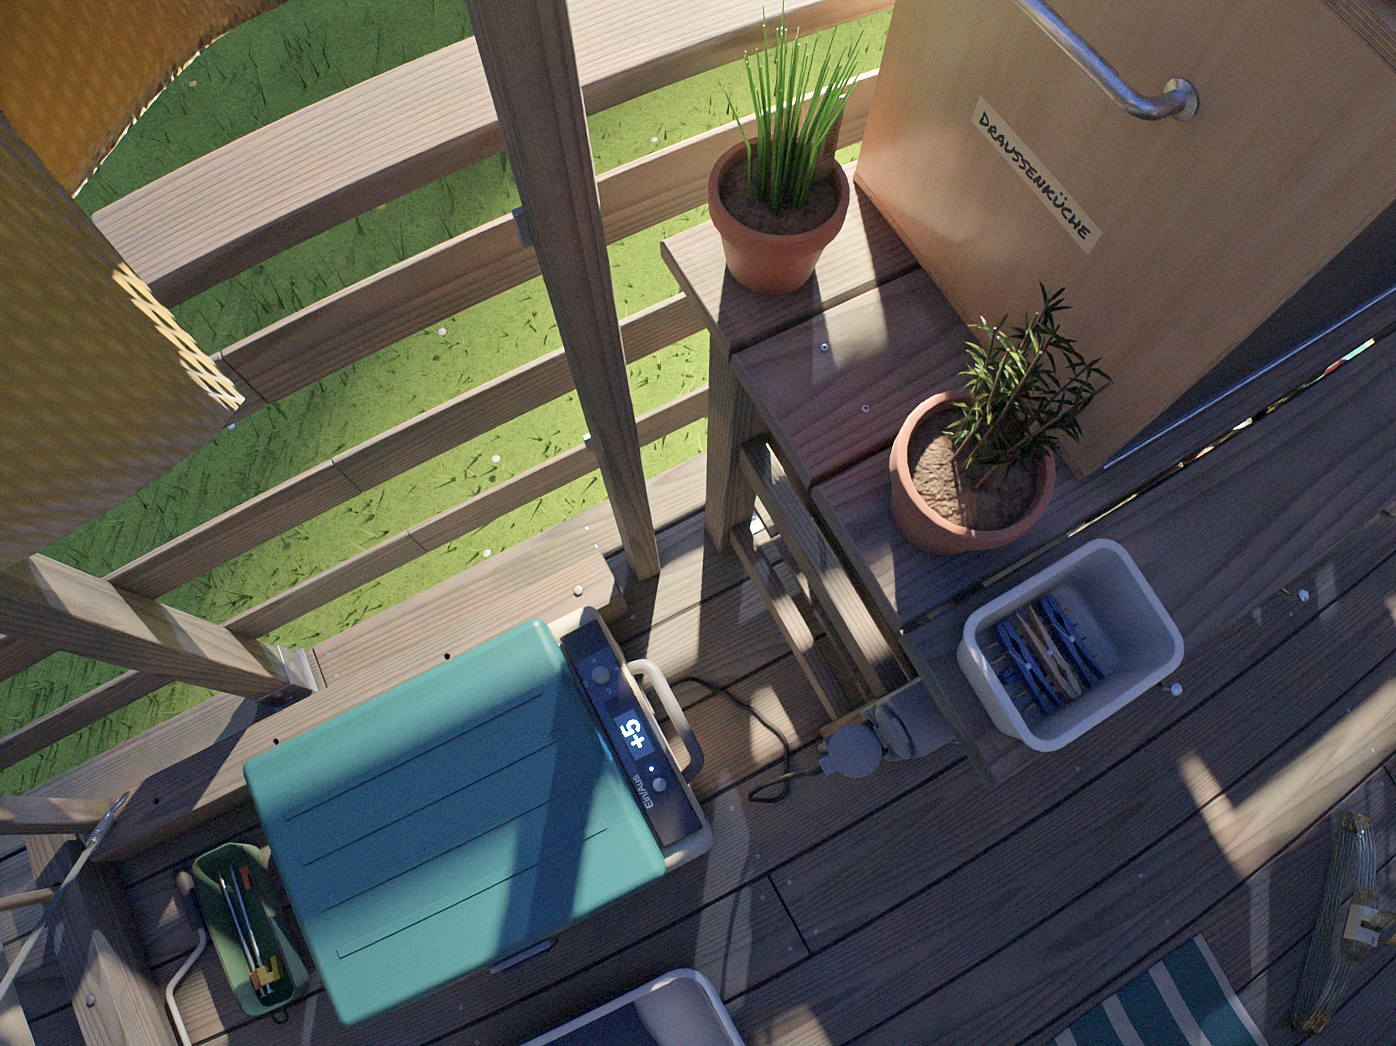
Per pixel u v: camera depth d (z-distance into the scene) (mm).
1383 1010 1138
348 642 1411
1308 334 605
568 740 965
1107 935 1217
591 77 536
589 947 1235
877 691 944
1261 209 360
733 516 1284
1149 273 452
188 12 88
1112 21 385
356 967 874
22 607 730
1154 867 1251
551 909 898
